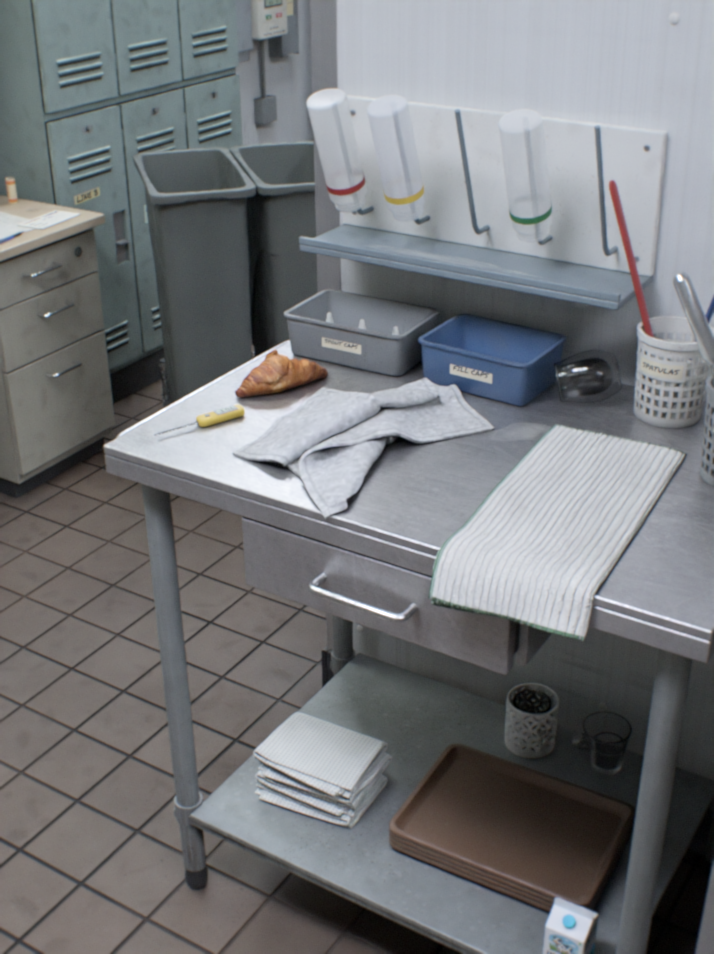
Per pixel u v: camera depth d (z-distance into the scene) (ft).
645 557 4.812
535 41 5.908
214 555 10.470
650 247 5.973
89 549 10.575
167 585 6.101
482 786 6.796
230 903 7.030
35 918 6.929
